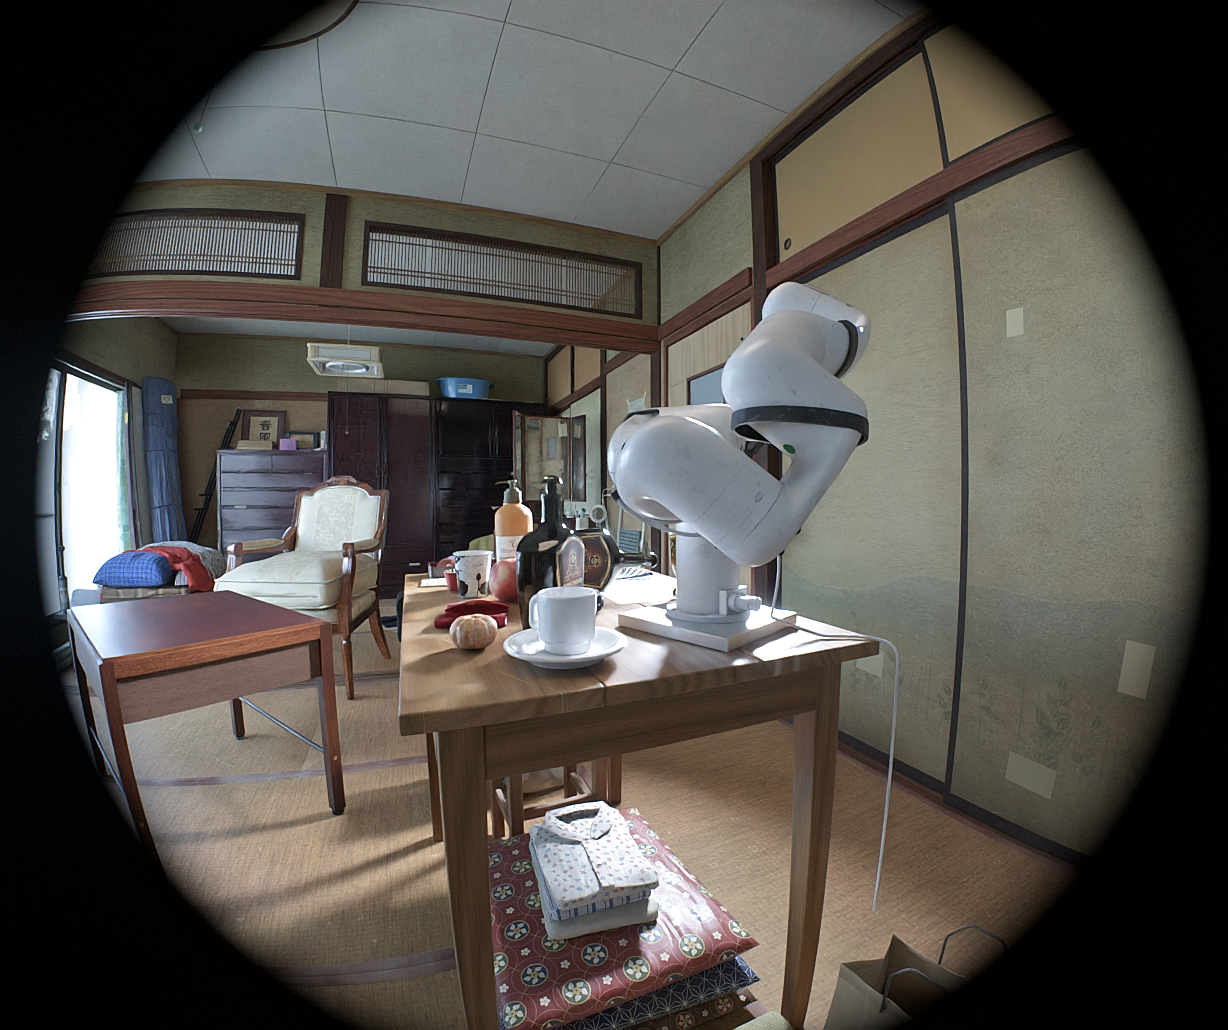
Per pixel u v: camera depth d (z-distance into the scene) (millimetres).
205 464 4277
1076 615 1061
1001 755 1211
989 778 1236
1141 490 931
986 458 1274
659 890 872
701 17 1410
